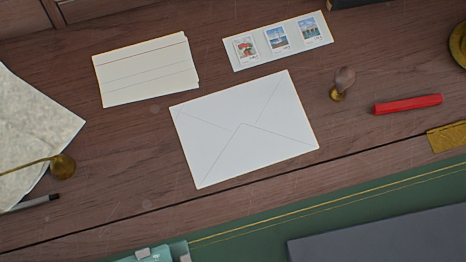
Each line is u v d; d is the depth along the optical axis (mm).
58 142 812
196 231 779
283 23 869
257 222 783
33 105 828
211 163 805
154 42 858
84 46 857
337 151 813
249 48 856
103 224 786
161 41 858
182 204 790
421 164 808
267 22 870
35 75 844
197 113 826
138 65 847
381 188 797
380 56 855
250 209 788
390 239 752
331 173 803
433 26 870
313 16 872
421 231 755
